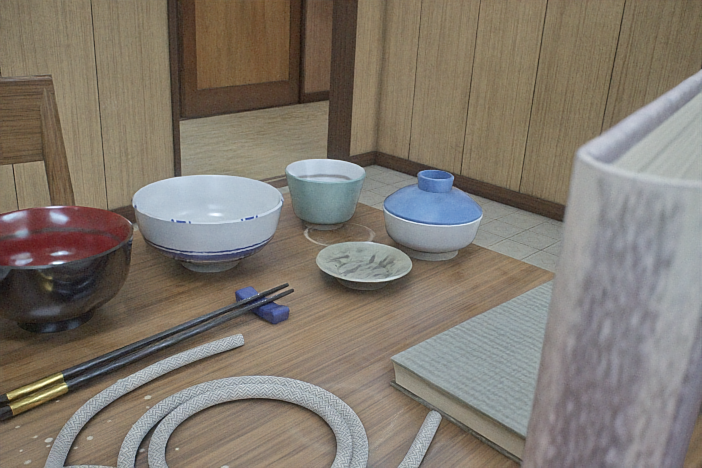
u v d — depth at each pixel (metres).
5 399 0.416
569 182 2.914
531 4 2.847
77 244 0.560
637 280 0.085
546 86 2.885
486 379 0.439
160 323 0.522
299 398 0.431
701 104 0.146
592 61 2.726
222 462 0.384
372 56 3.407
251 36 4.561
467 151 3.235
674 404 0.091
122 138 2.567
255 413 0.426
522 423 0.398
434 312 0.562
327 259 0.615
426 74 3.294
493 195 3.177
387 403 0.443
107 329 0.510
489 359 0.461
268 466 0.383
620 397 0.090
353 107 3.415
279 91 4.858
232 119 4.436
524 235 2.798
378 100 3.534
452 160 3.306
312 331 0.523
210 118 4.429
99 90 2.448
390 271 0.612
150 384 0.449
